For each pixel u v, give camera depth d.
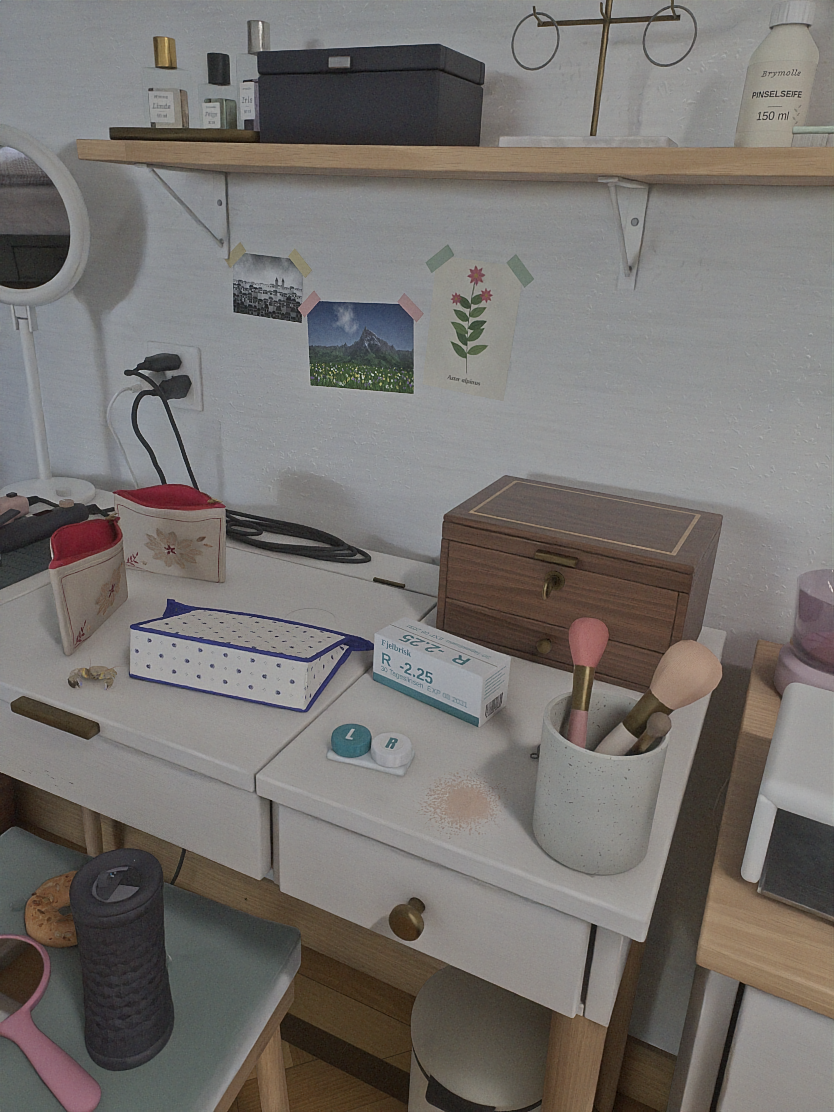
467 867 0.576
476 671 0.701
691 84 0.791
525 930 0.578
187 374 1.148
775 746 0.561
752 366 0.843
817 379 0.822
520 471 0.988
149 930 0.691
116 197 1.116
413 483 1.057
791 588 0.896
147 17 1.013
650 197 0.835
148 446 1.108
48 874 0.927
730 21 0.763
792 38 0.671
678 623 0.738
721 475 0.890
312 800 0.622
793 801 0.517
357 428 1.067
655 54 0.796
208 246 1.078
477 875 0.575
